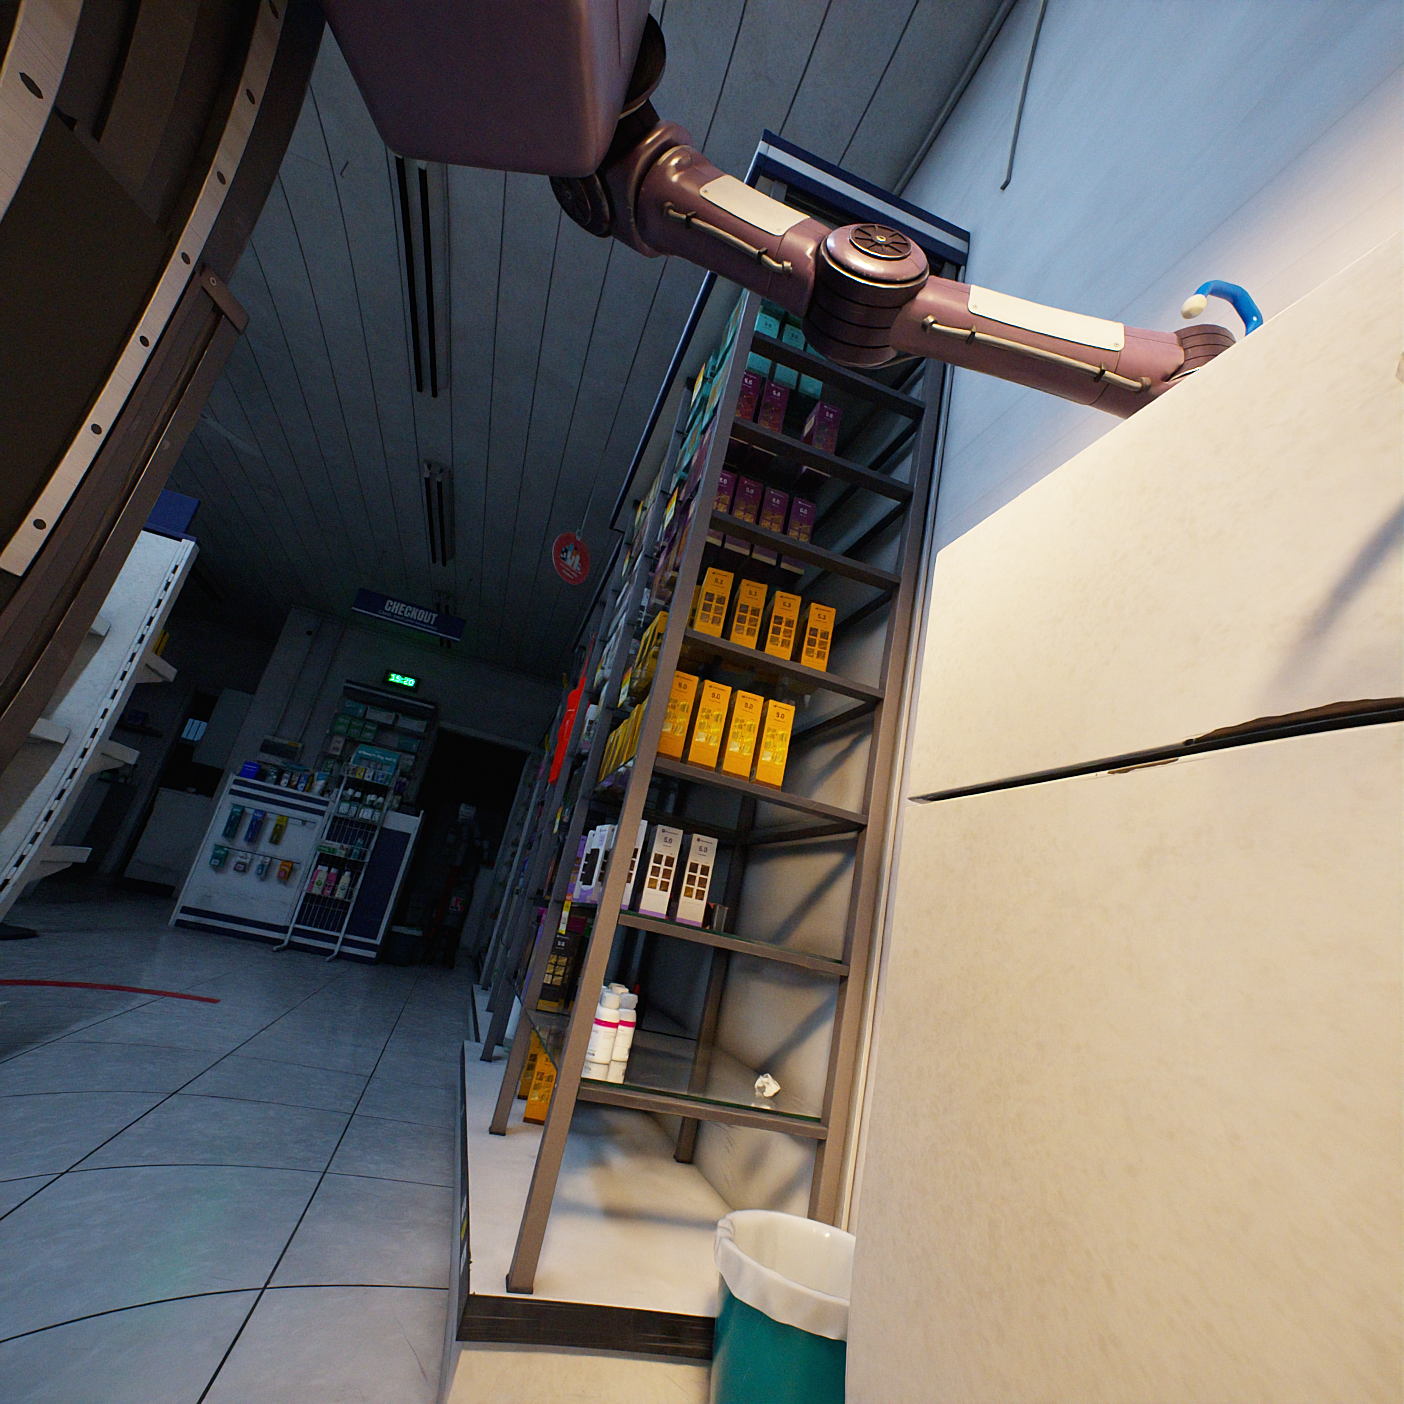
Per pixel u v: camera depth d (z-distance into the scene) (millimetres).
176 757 12288
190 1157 1477
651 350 3113
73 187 389
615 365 3240
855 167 2236
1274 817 222
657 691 1193
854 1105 1125
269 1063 2158
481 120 527
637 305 2905
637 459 2561
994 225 1568
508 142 536
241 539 6005
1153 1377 224
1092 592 323
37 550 380
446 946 5918
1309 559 236
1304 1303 199
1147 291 1039
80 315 390
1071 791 302
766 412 1485
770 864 1696
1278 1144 204
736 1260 836
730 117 2180
